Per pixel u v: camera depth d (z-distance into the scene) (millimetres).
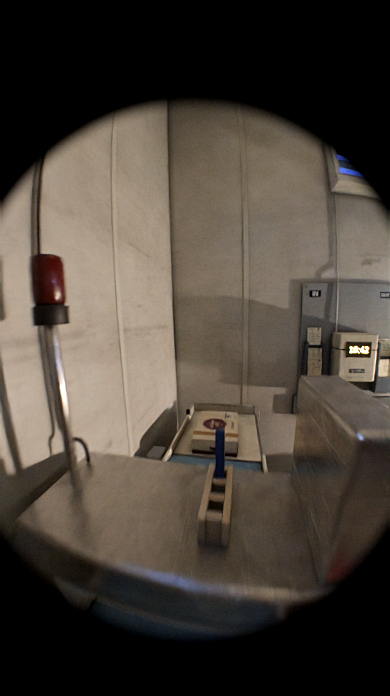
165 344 1332
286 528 320
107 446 749
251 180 1215
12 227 379
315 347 1284
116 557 284
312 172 1123
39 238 434
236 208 1268
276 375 1403
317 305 1255
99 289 693
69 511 361
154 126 1040
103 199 680
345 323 1234
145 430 1061
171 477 455
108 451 754
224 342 1439
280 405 1432
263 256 1288
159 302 1224
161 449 1001
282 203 1203
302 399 370
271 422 1467
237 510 364
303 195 1165
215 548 298
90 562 282
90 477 455
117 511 367
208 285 1395
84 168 570
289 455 1481
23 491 421
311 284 1241
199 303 1429
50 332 364
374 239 1113
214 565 273
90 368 659
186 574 262
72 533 317
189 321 1467
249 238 1286
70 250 555
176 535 321
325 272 1222
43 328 468
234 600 234
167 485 432
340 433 218
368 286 1163
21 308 423
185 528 334
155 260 1153
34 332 459
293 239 1229
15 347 413
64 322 363
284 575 249
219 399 1521
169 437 1432
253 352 1409
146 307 1055
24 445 432
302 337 1309
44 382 490
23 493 420
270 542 300
